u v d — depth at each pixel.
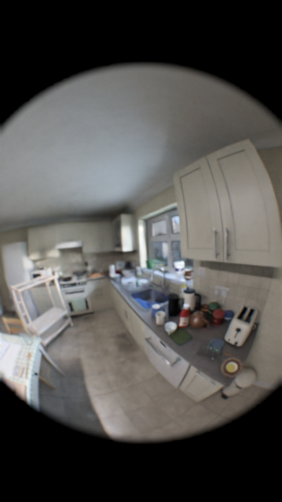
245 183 0.331
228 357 0.302
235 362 0.236
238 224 0.431
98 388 0.495
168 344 0.563
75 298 1.893
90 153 0.603
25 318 1.186
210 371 0.264
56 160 0.523
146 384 0.628
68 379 0.480
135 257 2.329
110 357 1.054
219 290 0.800
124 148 0.628
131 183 1.271
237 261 0.452
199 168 0.552
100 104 0.167
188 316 0.686
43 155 0.386
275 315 0.306
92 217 2.591
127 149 0.645
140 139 0.538
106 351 1.163
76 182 0.991
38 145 0.260
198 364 0.340
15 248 1.179
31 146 0.222
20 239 1.598
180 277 1.387
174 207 1.387
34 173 0.518
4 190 0.389
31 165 0.401
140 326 1.055
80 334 1.447
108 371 0.798
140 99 0.172
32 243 1.623
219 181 0.459
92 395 0.366
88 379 0.595
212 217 0.561
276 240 0.246
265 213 0.281
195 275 1.064
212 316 0.660
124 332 1.643
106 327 1.756
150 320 0.844
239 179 0.353
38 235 1.698
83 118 0.236
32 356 0.270
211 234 0.593
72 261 2.402
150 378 0.718
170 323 0.713
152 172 1.038
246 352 0.261
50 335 1.052
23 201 0.845
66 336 1.298
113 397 0.405
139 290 1.525
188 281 1.230
